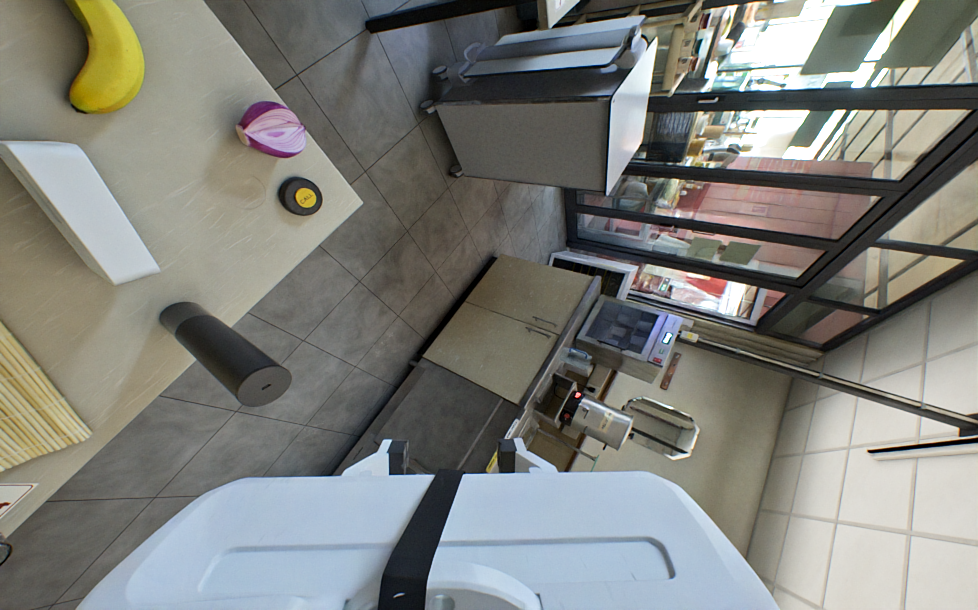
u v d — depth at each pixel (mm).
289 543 105
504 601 80
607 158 1216
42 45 280
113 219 296
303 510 119
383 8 1182
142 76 314
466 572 82
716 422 3632
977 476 1495
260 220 467
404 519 115
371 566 99
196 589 89
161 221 383
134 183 354
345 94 1188
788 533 2562
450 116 1435
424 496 119
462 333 2105
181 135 369
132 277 321
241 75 391
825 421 2748
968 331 1862
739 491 3247
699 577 94
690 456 3521
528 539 108
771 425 3480
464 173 1748
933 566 1502
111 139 329
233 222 441
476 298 2241
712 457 3463
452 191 1863
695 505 124
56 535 993
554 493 130
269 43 960
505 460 177
